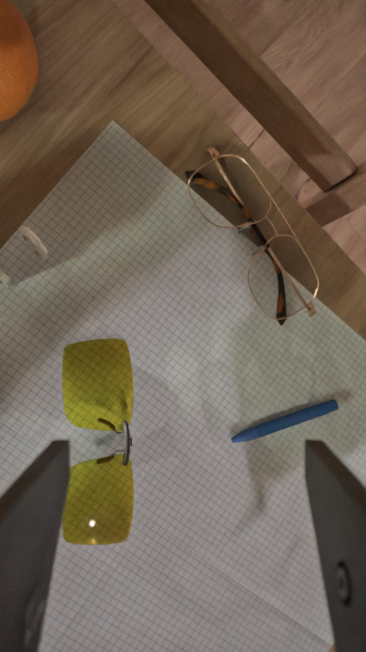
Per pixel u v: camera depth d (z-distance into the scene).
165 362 0.352
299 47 1.262
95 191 0.343
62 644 0.323
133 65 0.355
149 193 0.354
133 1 1.139
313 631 0.375
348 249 1.276
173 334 0.354
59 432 0.328
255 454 0.368
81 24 0.346
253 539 0.365
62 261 0.334
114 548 0.335
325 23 1.288
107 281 0.342
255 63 0.473
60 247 0.334
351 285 0.400
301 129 0.494
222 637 0.354
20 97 0.291
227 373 0.365
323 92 1.276
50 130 0.336
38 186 0.332
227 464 0.362
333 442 0.388
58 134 0.337
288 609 0.370
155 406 0.348
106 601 0.332
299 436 0.380
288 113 0.489
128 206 0.349
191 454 0.354
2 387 0.319
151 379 0.348
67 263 0.335
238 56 0.474
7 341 0.322
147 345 0.348
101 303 0.340
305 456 0.129
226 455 0.362
